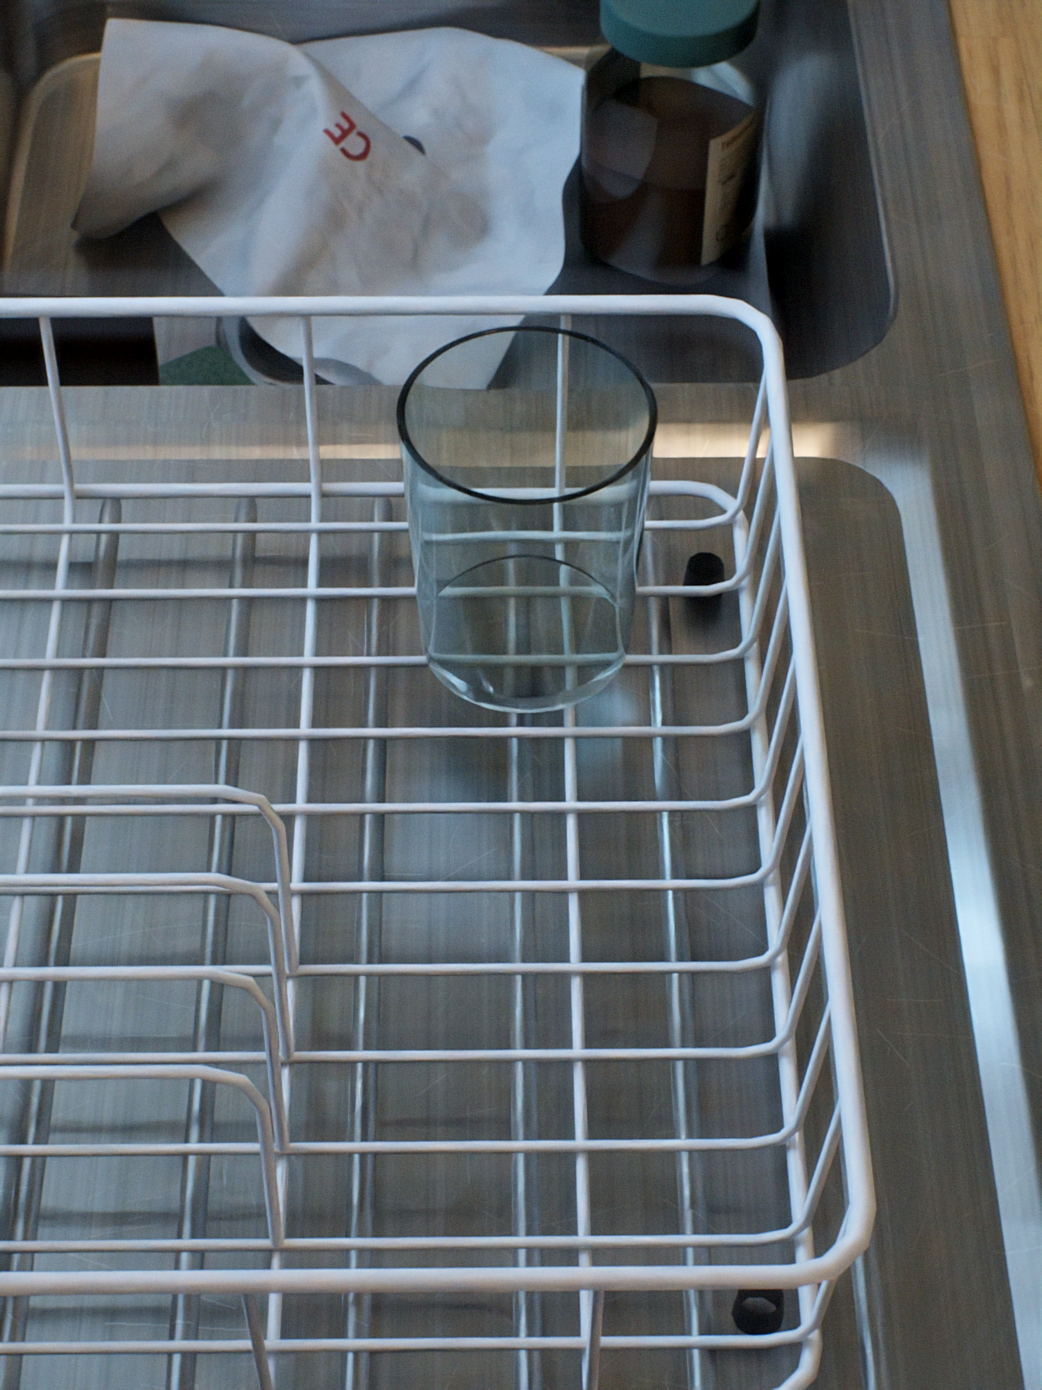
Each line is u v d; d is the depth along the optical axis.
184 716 0.851
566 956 0.792
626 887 0.785
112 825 0.822
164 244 1.251
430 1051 0.747
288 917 0.748
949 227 0.996
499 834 0.821
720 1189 0.742
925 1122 0.756
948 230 0.995
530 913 0.799
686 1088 0.760
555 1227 0.734
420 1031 0.775
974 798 0.823
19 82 1.308
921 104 1.044
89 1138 0.751
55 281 1.233
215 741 0.844
